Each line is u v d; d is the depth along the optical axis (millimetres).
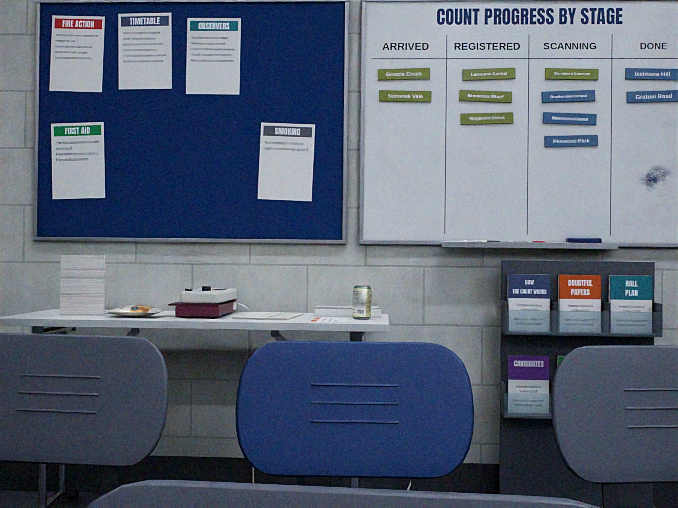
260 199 3269
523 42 3222
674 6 3193
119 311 2844
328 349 1460
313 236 3257
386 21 3250
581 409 1410
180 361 3294
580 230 3204
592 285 3099
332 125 3257
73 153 3308
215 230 3277
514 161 3219
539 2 3220
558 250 3221
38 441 1488
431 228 3234
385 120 3247
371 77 3251
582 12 3211
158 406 1475
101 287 2948
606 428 1407
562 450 1392
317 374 1450
